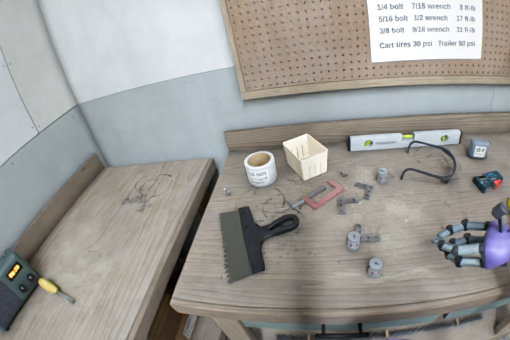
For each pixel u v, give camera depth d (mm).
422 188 706
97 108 1094
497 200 582
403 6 653
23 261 620
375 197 726
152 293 613
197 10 795
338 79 839
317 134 984
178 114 1052
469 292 424
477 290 419
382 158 861
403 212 656
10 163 746
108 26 857
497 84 728
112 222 873
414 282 491
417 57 735
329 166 888
